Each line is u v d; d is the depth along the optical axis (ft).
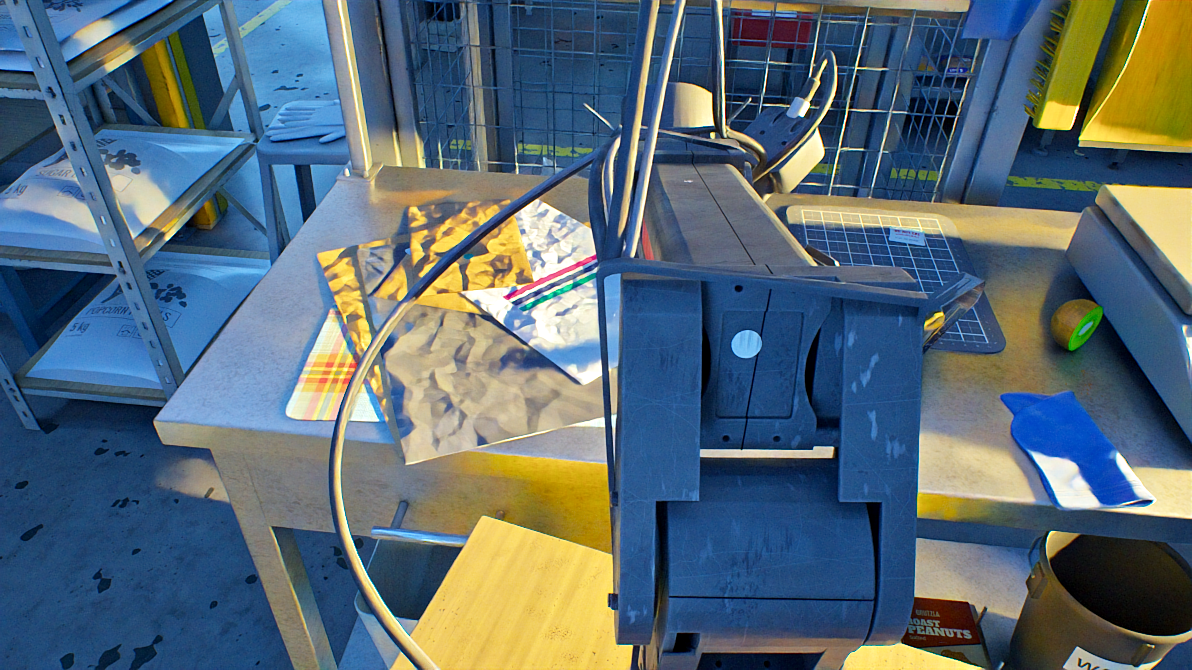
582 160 1.374
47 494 5.940
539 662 2.049
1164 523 2.383
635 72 0.801
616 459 0.875
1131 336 2.859
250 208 9.195
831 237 3.515
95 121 6.915
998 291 3.237
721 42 1.397
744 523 0.785
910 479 0.775
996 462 2.517
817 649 0.816
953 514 2.458
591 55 13.187
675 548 0.775
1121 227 2.994
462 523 2.809
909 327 0.767
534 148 10.503
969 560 4.748
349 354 2.860
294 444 2.599
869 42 5.730
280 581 3.226
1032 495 2.415
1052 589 3.766
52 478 6.059
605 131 10.946
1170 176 10.199
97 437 6.393
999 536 5.791
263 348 2.884
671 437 0.769
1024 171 10.238
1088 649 3.709
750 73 12.024
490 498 2.719
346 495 2.789
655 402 0.767
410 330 2.959
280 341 2.916
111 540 5.634
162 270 6.904
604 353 0.811
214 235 8.737
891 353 0.768
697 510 0.791
